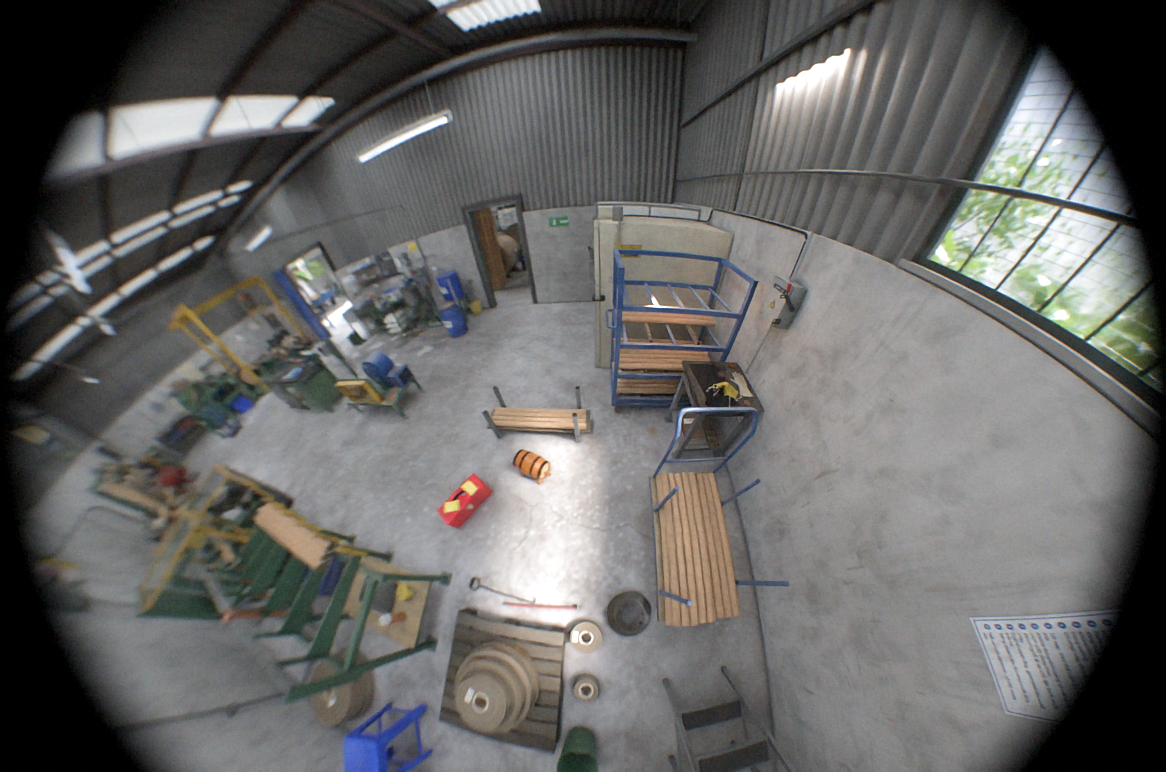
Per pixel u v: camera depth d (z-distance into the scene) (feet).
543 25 3.331
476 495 5.589
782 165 2.697
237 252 8.177
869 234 1.603
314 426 8.154
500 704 1.920
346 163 6.642
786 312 3.451
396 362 11.429
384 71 3.403
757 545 4.132
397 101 5.050
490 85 5.322
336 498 5.640
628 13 2.805
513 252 18.558
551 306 14.240
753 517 4.534
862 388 2.093
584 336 11.480
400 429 7.911
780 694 1.833
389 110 5.247
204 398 6.097
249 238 7.768
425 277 11.035
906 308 1.339
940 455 0.980
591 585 4.409
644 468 6.509
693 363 5.747
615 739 1.966
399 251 11.316
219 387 7.200
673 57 4.171
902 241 1.210
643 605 3.919
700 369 5.558
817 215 2.364
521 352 10.864
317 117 3.835
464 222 10.651
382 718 1.742
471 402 8.757
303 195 7.159
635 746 1.828
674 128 6.603
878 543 1.493
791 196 2.826
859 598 1.466
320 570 2.138
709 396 4.534
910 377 1.377
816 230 2.518
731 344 5.392
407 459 6.941
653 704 2.414
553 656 3.050
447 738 1.773
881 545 1.444
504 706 1.902
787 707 1.557
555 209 10.078
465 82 5.059
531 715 2.181
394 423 8.145
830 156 1.715
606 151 7.821
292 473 6.143
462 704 1.839
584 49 4.284
